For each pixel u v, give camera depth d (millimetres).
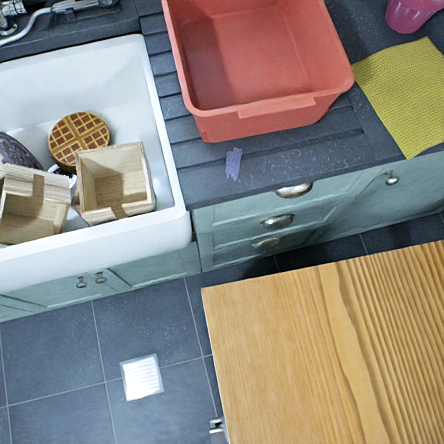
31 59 943
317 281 870
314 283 868
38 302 1375
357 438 772
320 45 774
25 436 1473
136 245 925
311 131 831
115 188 937
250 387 802
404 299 857
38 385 1530
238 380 807
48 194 885
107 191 934
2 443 1464
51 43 930
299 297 859
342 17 929
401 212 1481
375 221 1515
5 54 924
